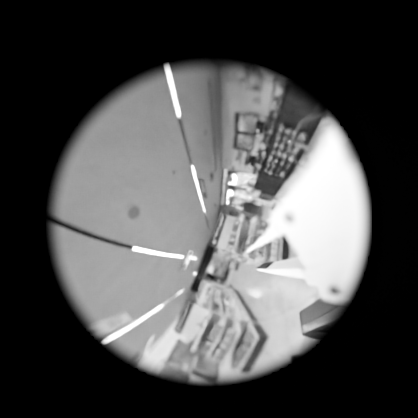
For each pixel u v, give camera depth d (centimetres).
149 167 96.8
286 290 91.3
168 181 143.4
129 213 90.7
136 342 88.5
